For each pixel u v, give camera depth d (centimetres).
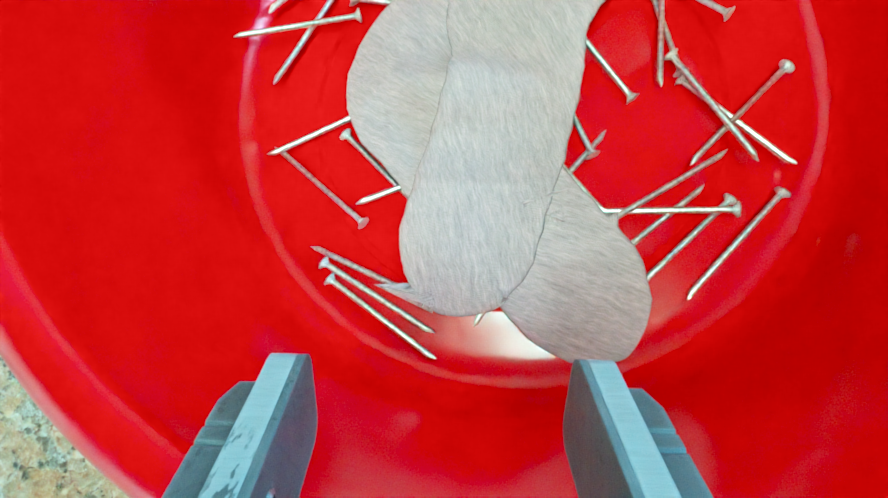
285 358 9.3
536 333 25.2
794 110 25.9
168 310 18.1
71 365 13.5
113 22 21.5
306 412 9.6
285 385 8.7
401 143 27.0
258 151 28.6
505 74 25.5
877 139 22.4
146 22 23.1
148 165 21.9
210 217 24.6
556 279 25.0
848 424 14.2
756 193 25.6
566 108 26.2
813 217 24.1
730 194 24.8
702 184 25.7
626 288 24.7
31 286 14.3
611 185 26.2
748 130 25.2
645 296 24.8
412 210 25.4
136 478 12.6
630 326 24.9
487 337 25.9
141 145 21.9
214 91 27.3
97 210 18.3
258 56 29.2
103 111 20.5
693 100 26.5
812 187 24.6
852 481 12.2
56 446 27.6
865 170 22.5
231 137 27.9
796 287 22.7
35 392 13.4
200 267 21.7
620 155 26.4
